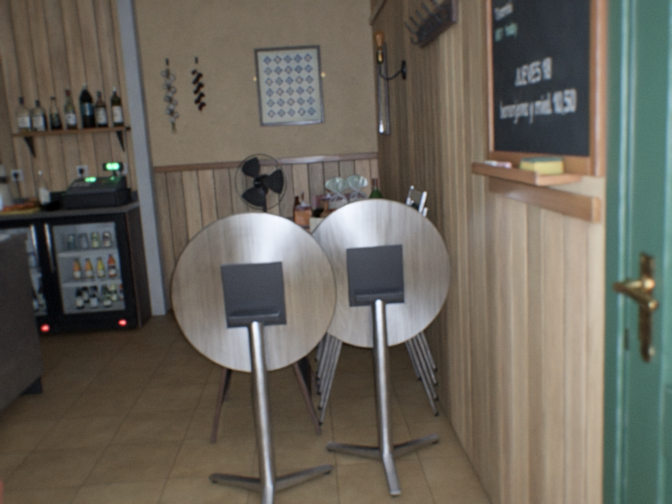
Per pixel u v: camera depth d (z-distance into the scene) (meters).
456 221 2.492
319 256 2.332
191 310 2.354
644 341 1.105
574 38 1.280
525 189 1.617
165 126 4.996
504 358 1.968
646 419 1.125
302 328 2.386
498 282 1.979
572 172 1.311
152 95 4.953
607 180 1.184
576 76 1.283
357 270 2.522
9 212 4.504
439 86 2.634
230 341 2.384
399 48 3.622
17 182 5.004
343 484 2.449
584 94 1.252
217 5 4.860
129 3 4.682
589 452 1.379
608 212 1.188
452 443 2.714
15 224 4.490
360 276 2.527
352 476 2.502
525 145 1.609
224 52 4.919
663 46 0.993
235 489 2.462
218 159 5.055
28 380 3.417
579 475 1.443
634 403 1.164
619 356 1.187
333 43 4.939
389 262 2.521
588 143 1.250
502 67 1.750
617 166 1.142
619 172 1.136
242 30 4.897
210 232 2.298
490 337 2.112
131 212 4.694
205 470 2.620
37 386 3.568
